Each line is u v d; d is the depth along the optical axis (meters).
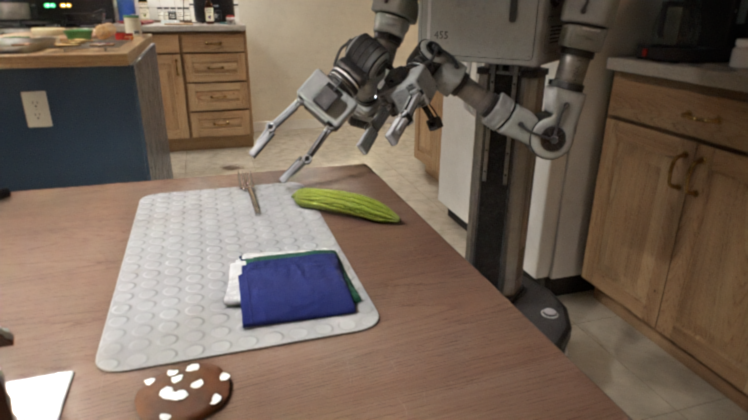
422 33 1.233
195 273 0.681
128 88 1.810
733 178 1.383
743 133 1.340
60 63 1.704
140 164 1.906
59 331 0.564
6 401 0.422
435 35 1.216
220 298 0.624
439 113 3.086
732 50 1.478
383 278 0.677
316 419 0.448
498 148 1.426
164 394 0.457
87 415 0.451
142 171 1.917
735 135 1.361
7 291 0.640
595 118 1.846
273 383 0.490
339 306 0.594
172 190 0.984
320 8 4.540
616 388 1.604
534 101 1.357
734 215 1.387
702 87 1.460
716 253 1.449
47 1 3.885
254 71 4.558
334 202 0.854
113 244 0.765
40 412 0.450
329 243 0.768
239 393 0.477
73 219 0.851
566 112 1.109
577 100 1.101
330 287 0.618
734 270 1.403
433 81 1.041
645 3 1.748
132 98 1.825
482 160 1.461
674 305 1.602
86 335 0.558
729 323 1.433
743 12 1.555
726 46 1.580
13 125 1.747
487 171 1.464
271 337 0.553
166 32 3.708
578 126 1.837
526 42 1.108
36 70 1.713
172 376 0.481
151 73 2.364
